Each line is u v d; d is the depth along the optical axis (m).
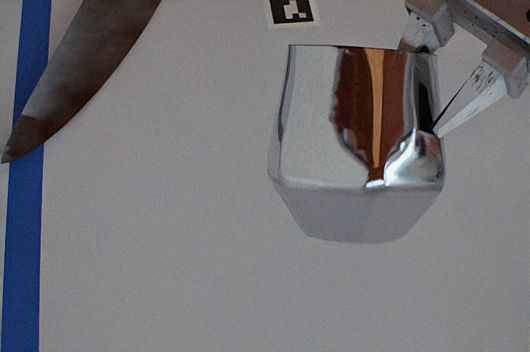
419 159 0.440
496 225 0.626
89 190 0.636
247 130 0.670
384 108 0.429
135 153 0.656
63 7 0.744
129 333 0.572
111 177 0.643
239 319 0.580
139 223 0.621
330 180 0.434
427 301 0.590
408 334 0.575
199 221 0.623
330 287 0.595
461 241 0.617
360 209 0.436
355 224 0.443
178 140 0.664
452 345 0.571
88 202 0.630
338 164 0.432
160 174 0.645
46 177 0.642
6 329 0.570
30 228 0.616
